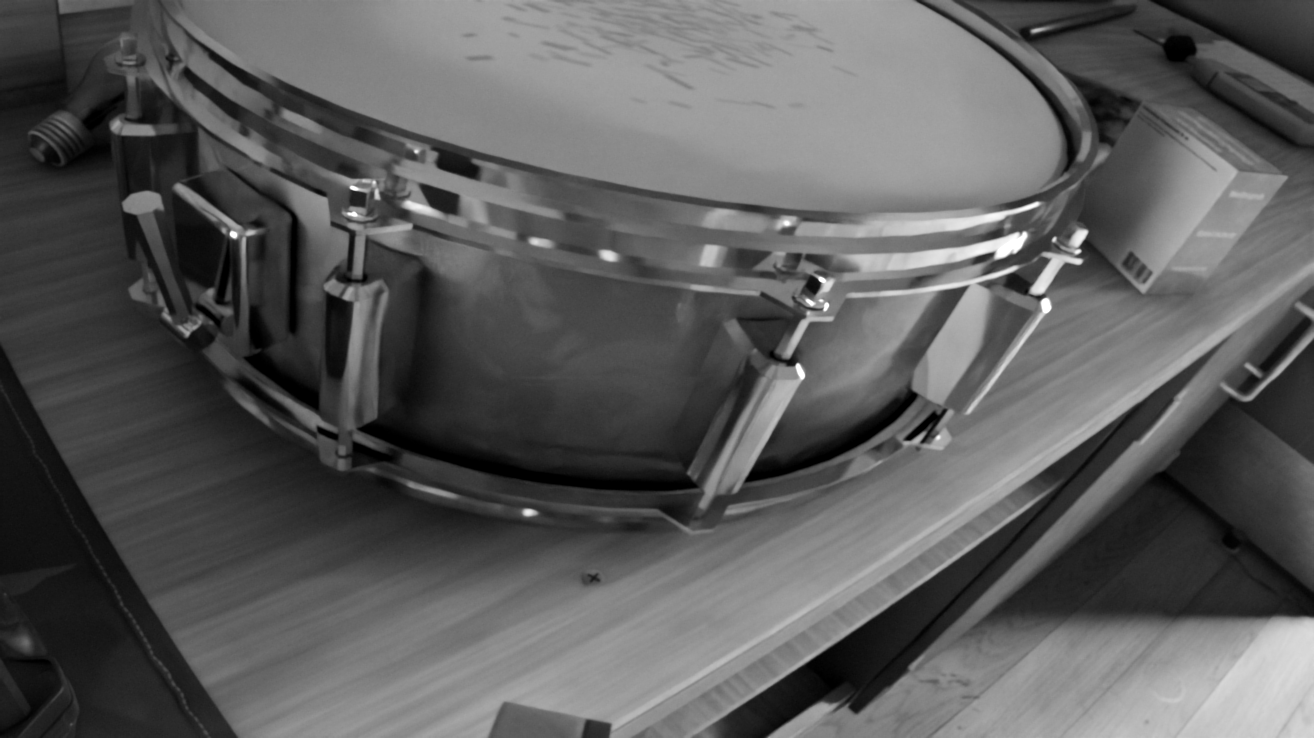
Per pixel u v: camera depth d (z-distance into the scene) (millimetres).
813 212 266
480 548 351
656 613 346
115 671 280
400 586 331
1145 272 608
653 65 347
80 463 337
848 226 275
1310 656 1586
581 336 304
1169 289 616
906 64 410
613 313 297
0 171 456
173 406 368
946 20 479
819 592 369
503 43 336
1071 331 555
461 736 294
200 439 359
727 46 378
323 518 345
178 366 385
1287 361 999
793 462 387
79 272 413
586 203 261
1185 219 575
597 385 320
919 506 417
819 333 321
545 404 327
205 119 282
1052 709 1396
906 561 419
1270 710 1473
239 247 292
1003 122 384
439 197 261
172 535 324
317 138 266
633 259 268
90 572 304
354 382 300
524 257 263
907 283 294
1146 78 1008
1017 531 941
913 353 371
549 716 58
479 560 347
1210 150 553
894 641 1126
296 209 301
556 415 331
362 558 336
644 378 319
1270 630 1616
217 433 363
